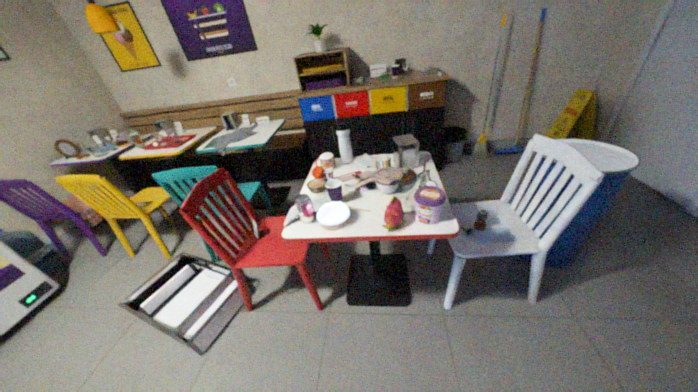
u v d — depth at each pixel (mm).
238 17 2364
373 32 2332
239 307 1581
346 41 2395
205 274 1798
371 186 1206
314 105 2326
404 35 2322
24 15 2253
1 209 2055
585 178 958
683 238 1563
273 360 1302
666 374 1042
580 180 982
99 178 1608
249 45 2494
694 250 1486
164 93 2874
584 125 2457
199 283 1748
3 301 1602
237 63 2607
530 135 2745
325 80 2300
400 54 2415
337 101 2284
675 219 1692
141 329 1562
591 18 2121
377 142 2476
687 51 1687
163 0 2343
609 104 2287
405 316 1398
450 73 2468
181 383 1272
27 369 1448
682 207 1770
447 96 2595
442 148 2689
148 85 2837
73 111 2571
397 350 1260
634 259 1491
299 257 1303
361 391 1140
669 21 1781
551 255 1459
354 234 944
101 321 1653
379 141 2468
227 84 2744
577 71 2354
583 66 2326
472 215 1384
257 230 1443
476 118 2695
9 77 2141
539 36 2192
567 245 1389
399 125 2354
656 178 1926
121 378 1333
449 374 1147
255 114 2829
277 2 2270
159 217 2639
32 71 2285
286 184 2851
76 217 2039
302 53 2447
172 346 1442
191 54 2596
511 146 2830
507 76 2435
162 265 2019
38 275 1767
